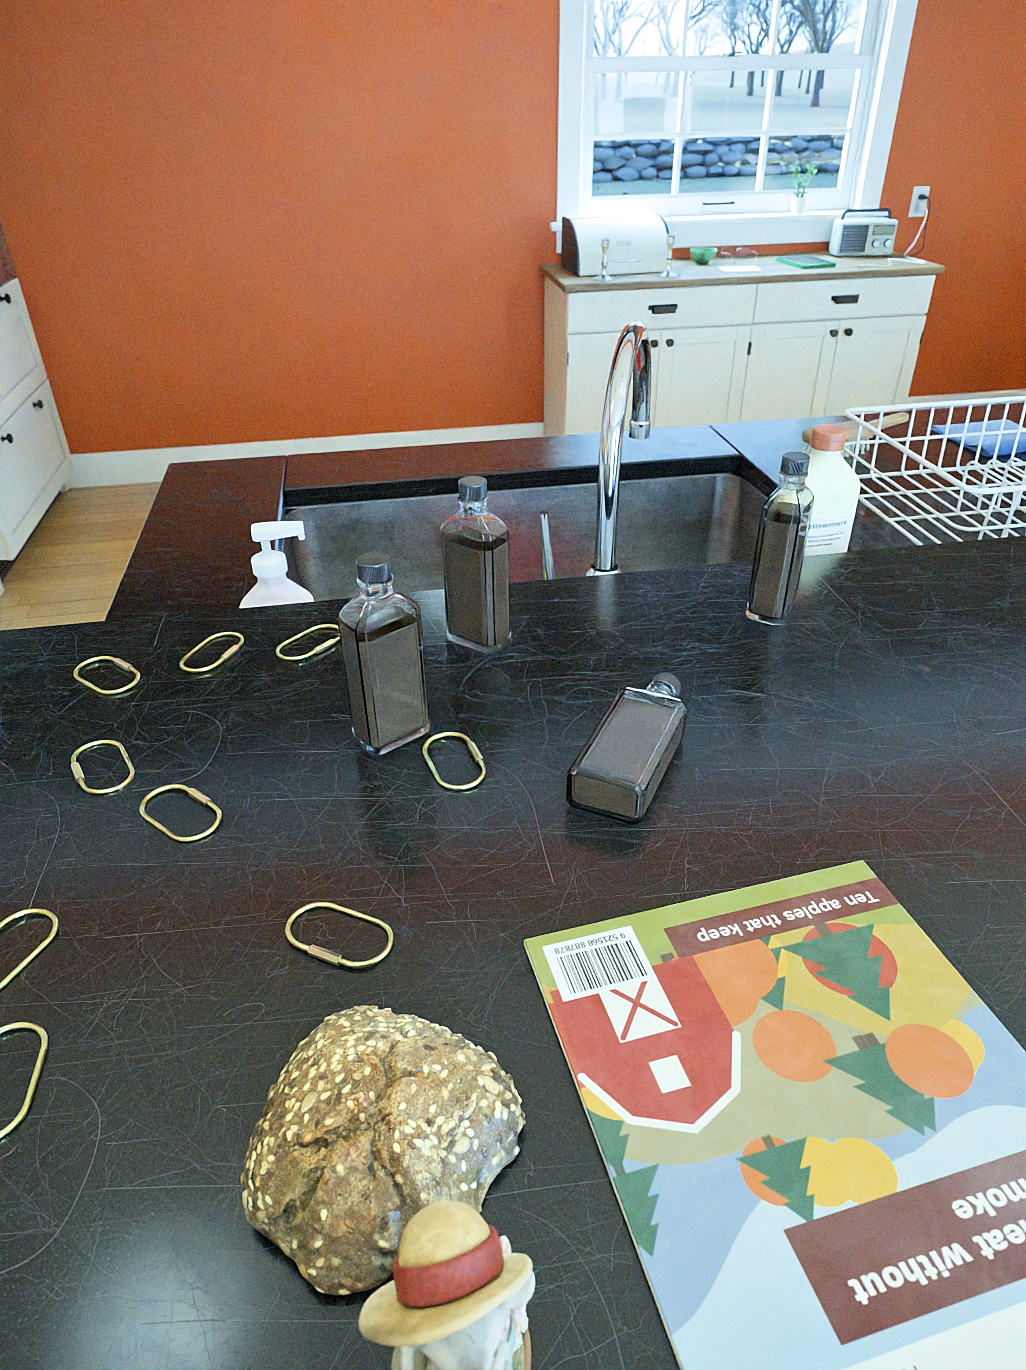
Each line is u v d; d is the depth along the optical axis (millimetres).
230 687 701
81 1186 383
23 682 711
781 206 3796
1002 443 1472
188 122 3250
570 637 756
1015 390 4394
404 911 508
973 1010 444
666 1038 433
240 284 3568
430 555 1493
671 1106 404
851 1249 354
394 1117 365
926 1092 408
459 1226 274
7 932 500
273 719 664
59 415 3722
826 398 3773
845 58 3533
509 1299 268
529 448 1530
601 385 3586
